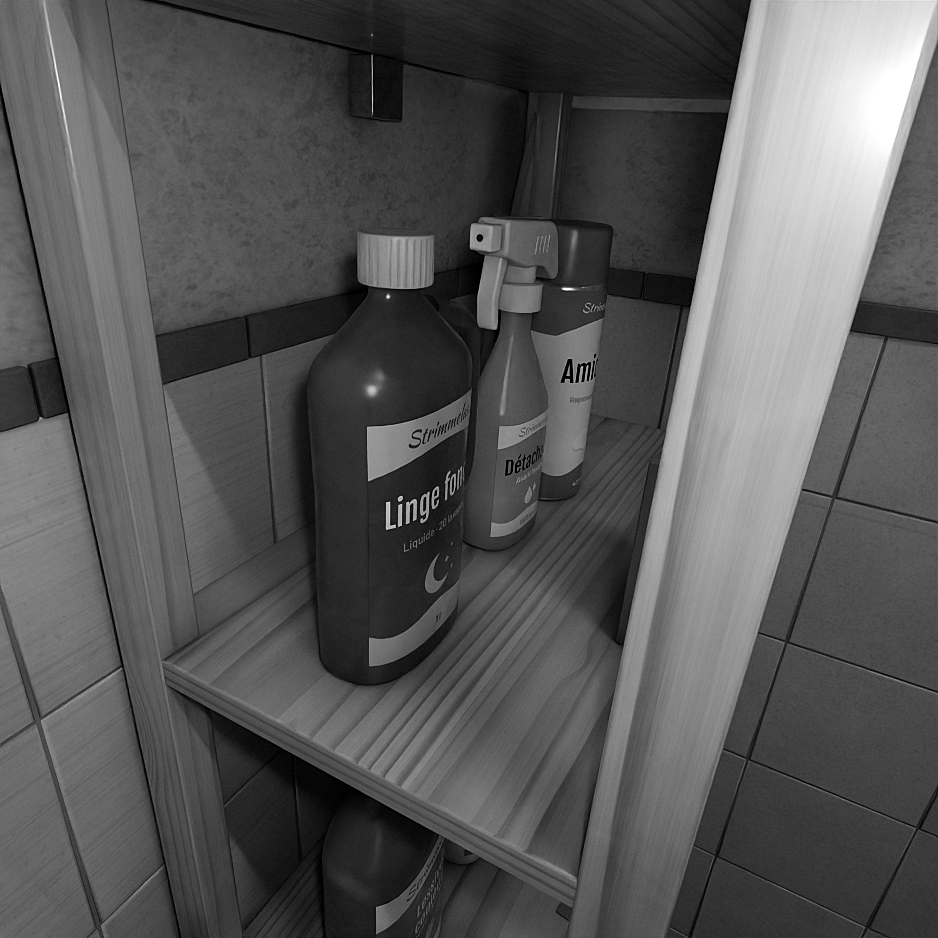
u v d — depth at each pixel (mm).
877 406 694
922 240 629
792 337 174
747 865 986
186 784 444
